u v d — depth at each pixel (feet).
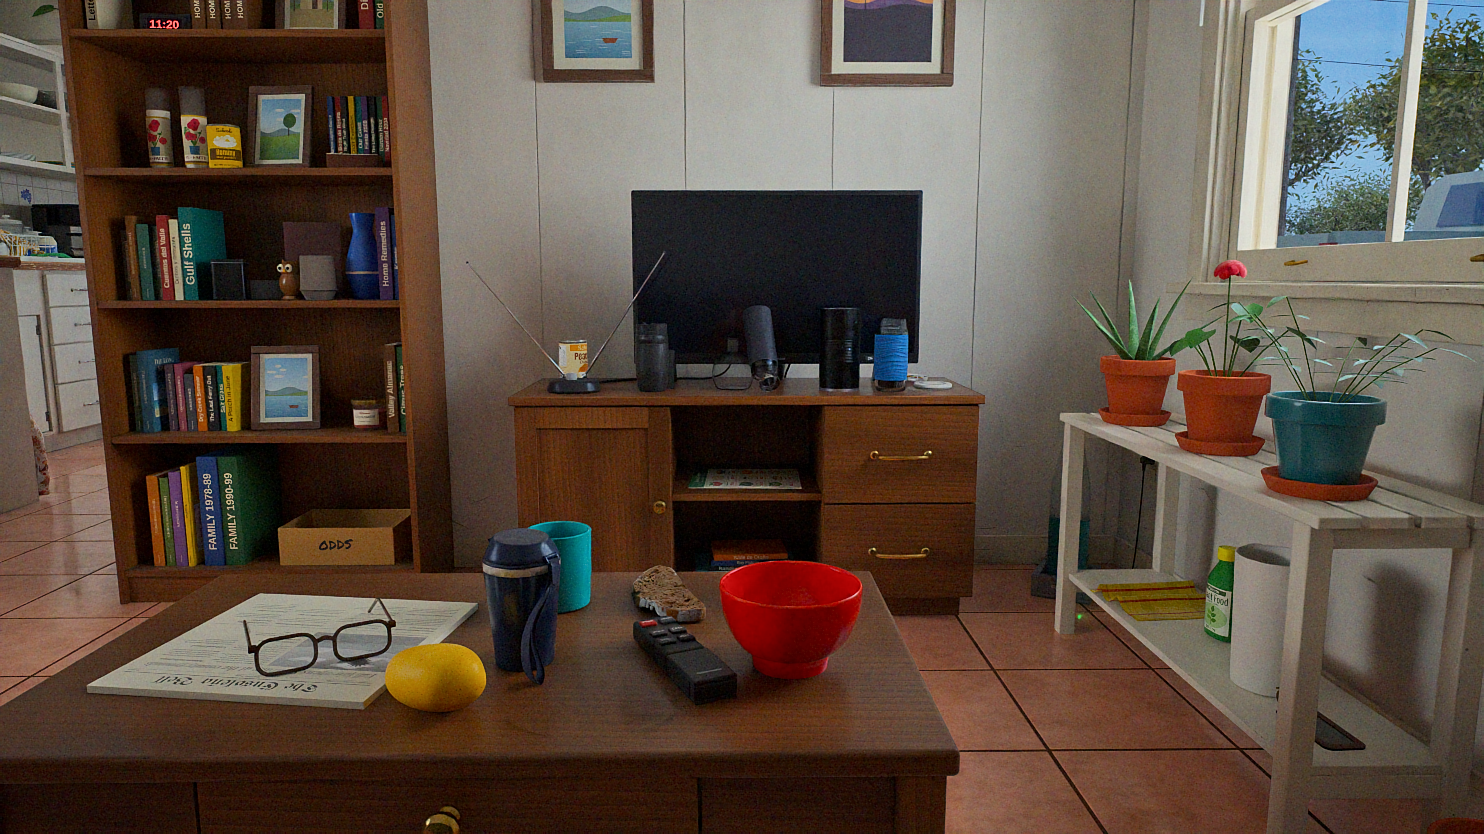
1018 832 4.593
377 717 2.810
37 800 2.677
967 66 8.255
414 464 7.683
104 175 7.343
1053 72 8.272
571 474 7.200
